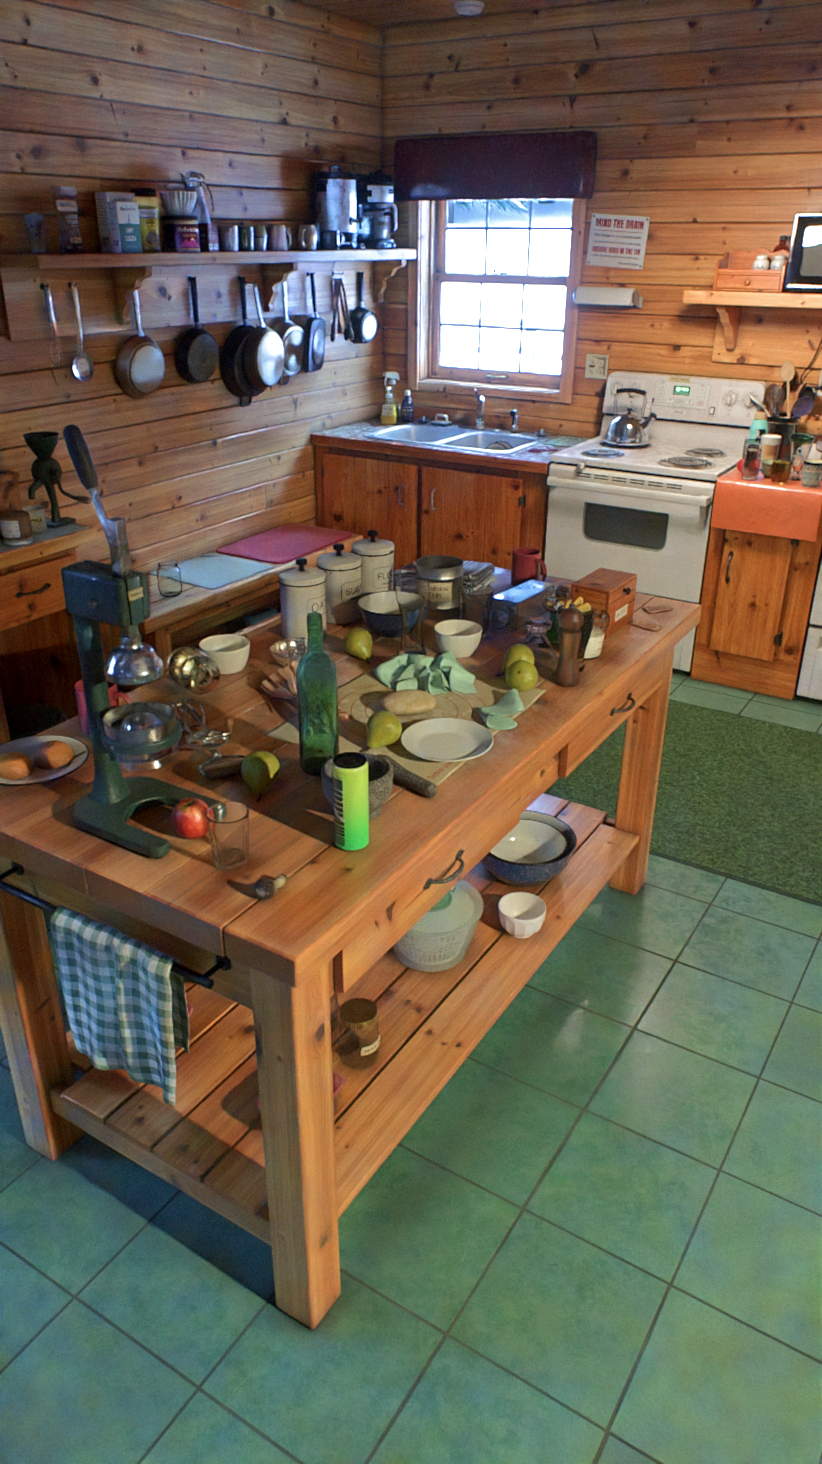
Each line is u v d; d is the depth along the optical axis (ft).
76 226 11.920
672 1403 5.731
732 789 12.063
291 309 16.019
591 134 15.083
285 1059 5.208
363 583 8.914
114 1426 5.605
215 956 5.272
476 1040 7.350
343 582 8.448
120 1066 5.818
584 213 15.677
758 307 14.845
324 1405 5.712
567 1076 7.956
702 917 9.832
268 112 14.700
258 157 14.743
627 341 16.096
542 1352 5.989
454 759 6.347
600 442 15.981
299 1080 5.226
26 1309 6.212
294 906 4.996
